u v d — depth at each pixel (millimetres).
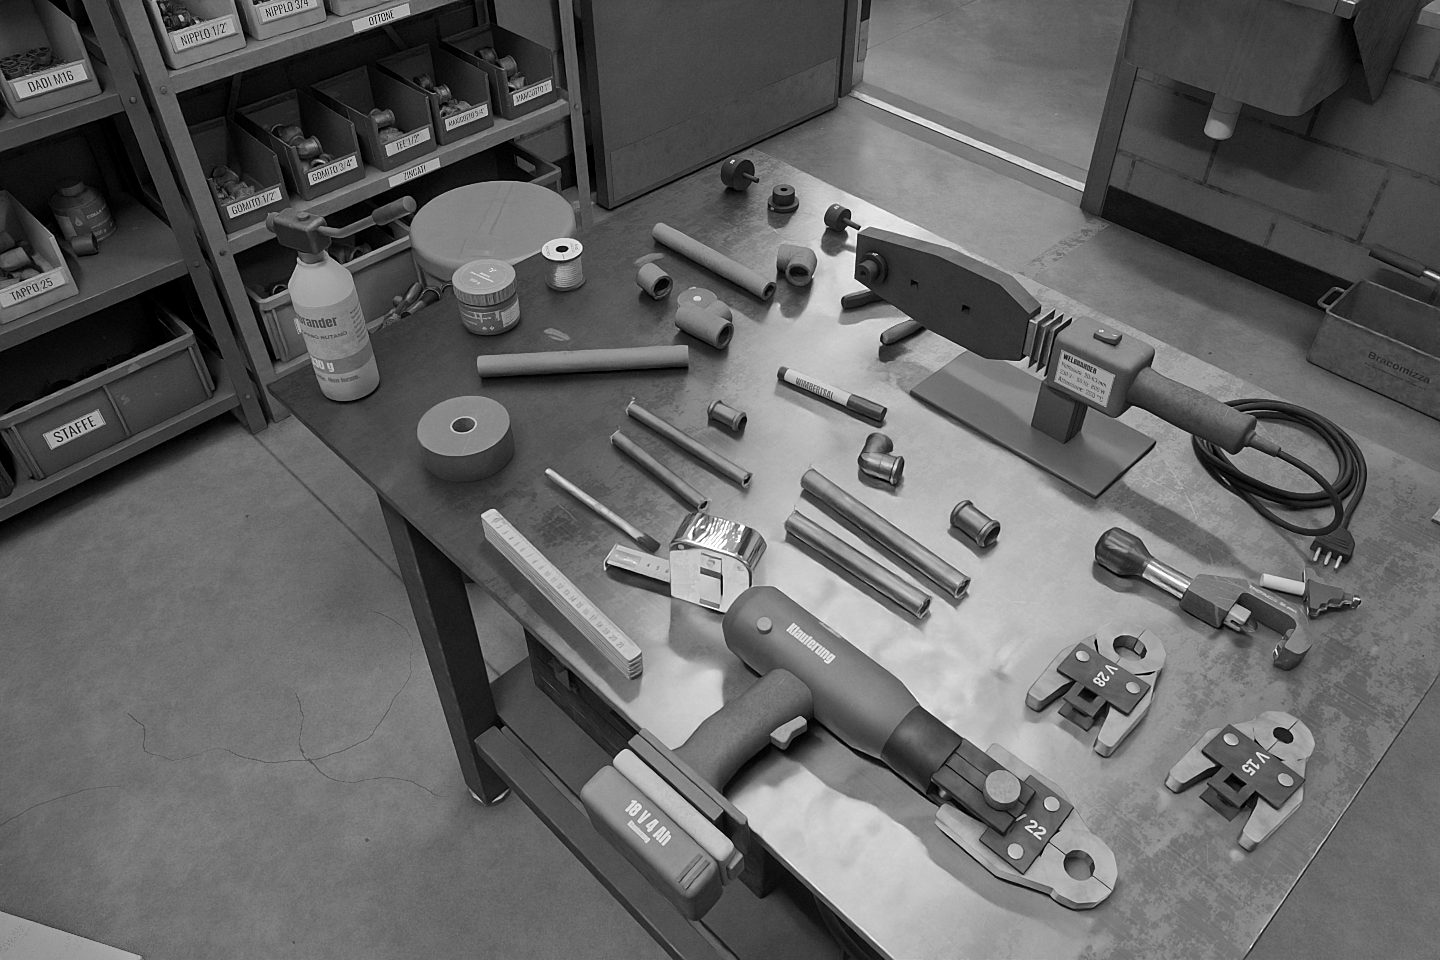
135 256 2215
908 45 4018
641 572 1059
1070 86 3768
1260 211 2825
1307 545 1092
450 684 1603
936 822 861
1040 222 3148
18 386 2400
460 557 1089
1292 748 906
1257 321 2803
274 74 2519
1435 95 2418
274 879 1761
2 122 1894
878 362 1305
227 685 2029
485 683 1659
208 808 1851
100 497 2383
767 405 1251
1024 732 941
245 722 1972
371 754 1923
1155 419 1228
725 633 957
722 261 1419
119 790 1877
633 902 1522
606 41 2885
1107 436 1200
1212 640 1009
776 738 900
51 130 1924
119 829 1825
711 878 815
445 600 1499
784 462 1183
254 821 1834
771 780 911
